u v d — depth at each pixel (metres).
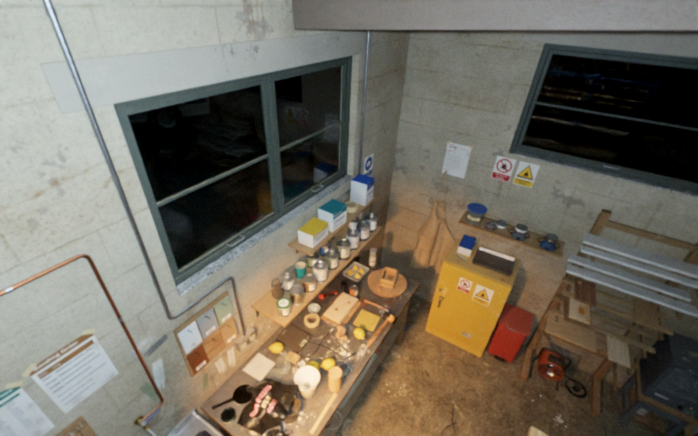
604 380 3.288
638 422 2.973
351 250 2.669
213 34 1.339
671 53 2.032
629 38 2.098
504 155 2.817
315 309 2.722
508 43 2.445
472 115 2.805
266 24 1.537
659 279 2.629
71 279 1.201
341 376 2.119
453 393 3.121
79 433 1.421
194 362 1.857
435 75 2.815
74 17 0.969
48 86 0.972
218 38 1.363
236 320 2.095
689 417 2.571
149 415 1.705
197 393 2.013
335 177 2.643
